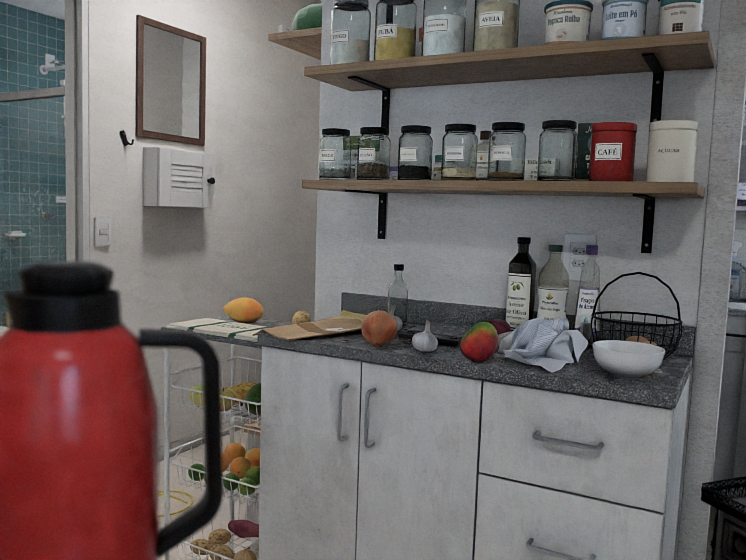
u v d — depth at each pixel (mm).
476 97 1841
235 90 3507
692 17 1443
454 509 1504
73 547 416
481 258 1867
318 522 1690
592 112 1696
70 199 2778
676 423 1357
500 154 1585
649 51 1426
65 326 425
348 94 2036
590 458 1349
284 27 3763
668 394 1258
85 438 414
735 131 1534
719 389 1587
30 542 410
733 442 2713
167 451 2046
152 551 467
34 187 4808
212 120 3377
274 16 3736
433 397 1510
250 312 2102
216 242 3471
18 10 4597
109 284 457
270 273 3884
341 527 1657
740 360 2681
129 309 3012
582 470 1358
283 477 1734
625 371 1324
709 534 2647
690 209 1602
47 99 4842
